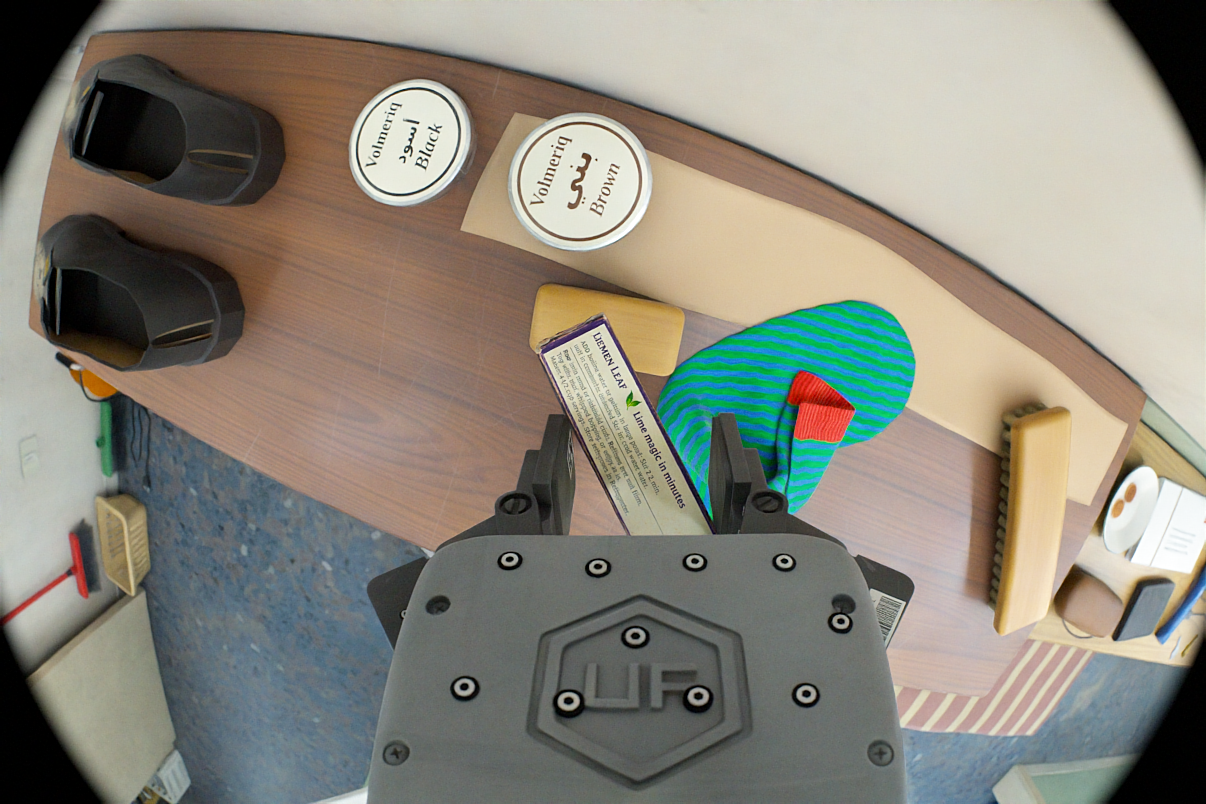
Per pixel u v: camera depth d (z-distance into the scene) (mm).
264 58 283
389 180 285
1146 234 119
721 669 92
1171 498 429
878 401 313
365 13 230
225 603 1523
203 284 293
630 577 113
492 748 80
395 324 324
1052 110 99
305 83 288
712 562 116
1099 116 86
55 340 257
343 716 1605
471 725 85
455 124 276
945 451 324
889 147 197
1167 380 242
